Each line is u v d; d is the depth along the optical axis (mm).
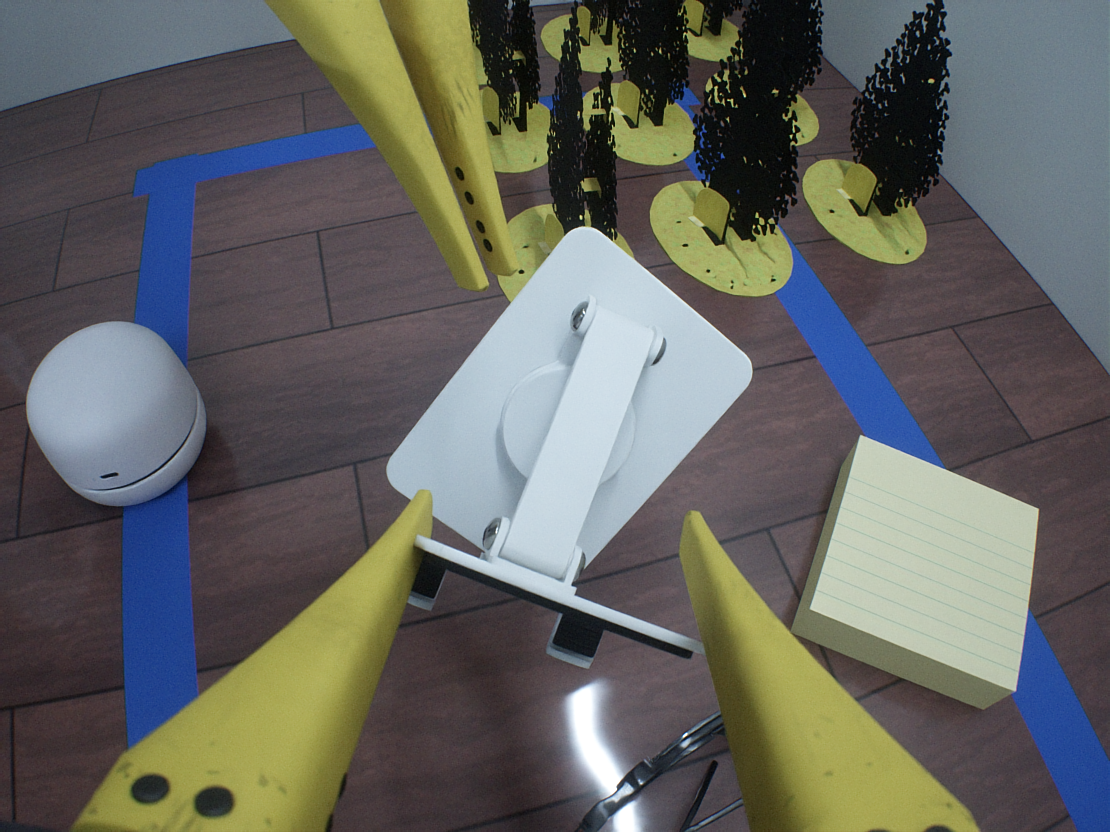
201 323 431
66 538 344
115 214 490
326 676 98
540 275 223
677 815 288
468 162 175
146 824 67
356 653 107
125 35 577
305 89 586
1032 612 342
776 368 427
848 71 630
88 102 583
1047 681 321
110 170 521
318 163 525
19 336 421
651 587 347
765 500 376
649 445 240
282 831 74
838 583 319
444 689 315
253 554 347
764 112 398
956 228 516
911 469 356
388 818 282
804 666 109
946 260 494
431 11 156
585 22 633
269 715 88
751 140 419
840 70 640
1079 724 307
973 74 489
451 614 335
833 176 541
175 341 422
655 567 353
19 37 537
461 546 355
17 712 291
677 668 325
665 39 520
